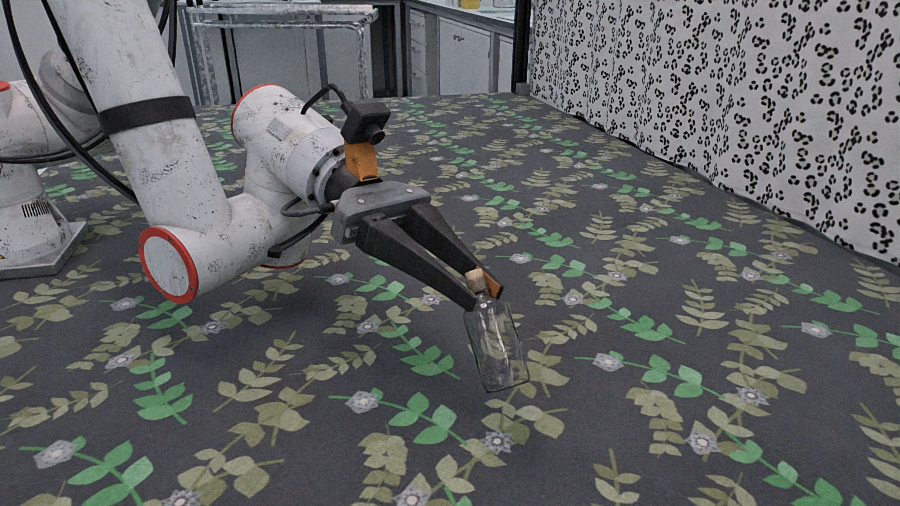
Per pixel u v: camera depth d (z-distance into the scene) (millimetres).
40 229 803
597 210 1013
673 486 474
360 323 689
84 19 515
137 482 478
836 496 468
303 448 510
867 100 831
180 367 613
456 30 3178
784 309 720
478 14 2699
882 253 841
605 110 1517
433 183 1140
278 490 469
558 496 464
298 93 4575
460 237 910
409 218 560
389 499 461
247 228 608
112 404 562
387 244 509
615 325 686
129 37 528
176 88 562
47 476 484
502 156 1305
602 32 1477
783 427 536
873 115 821
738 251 866
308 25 2672
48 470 490
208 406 559
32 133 779
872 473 489
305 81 4550
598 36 1499
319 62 4387
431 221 545
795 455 506
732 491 470
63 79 787
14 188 775
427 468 489
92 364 619
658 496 465
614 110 1448
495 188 1115
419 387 583
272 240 634
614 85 1435
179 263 561
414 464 493
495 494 465
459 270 532
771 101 995
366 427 533
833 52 877
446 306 723
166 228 559
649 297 745
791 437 525
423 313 709
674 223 961
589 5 1546
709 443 517
